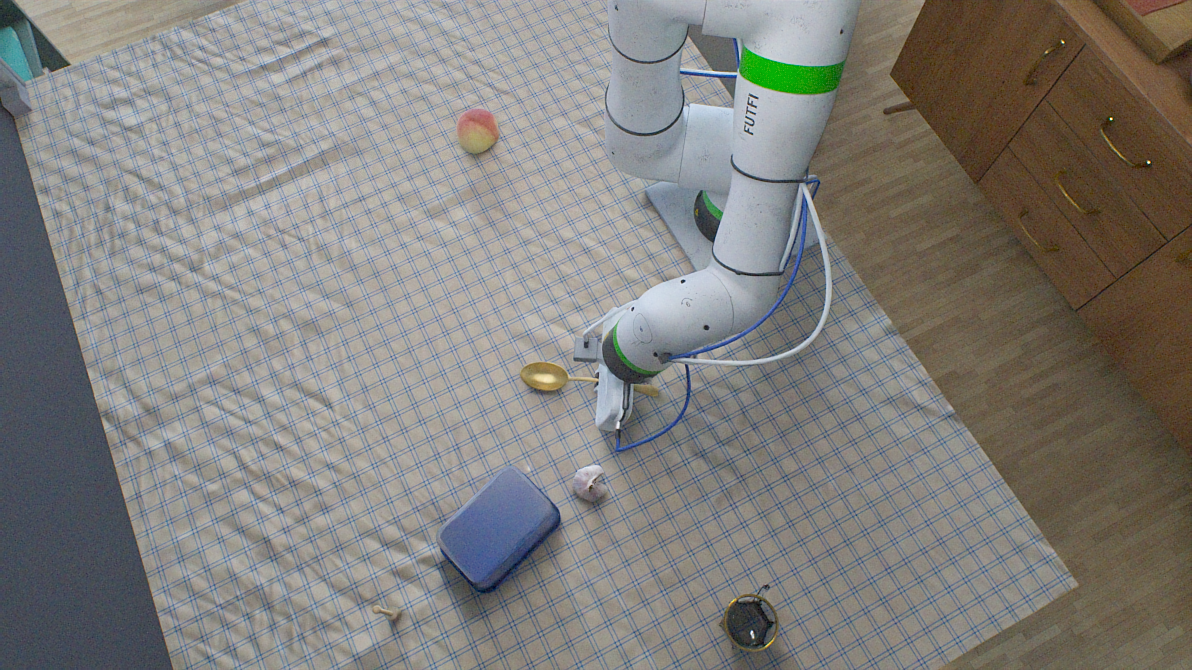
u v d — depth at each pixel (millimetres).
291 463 1337
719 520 1294
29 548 1018
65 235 1504
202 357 1410
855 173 2560
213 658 1224
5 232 1347
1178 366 1915
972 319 2367
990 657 2020
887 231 2480
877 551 1274
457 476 1326
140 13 2839
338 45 1668
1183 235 1755
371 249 1487
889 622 1234
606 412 1243
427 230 1501
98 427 1345
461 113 1600
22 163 1543
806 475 1320
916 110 2650
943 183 2543
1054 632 2041
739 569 1265
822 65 921
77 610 1055
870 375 1384
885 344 1406
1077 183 1964
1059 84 1890
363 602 1253
